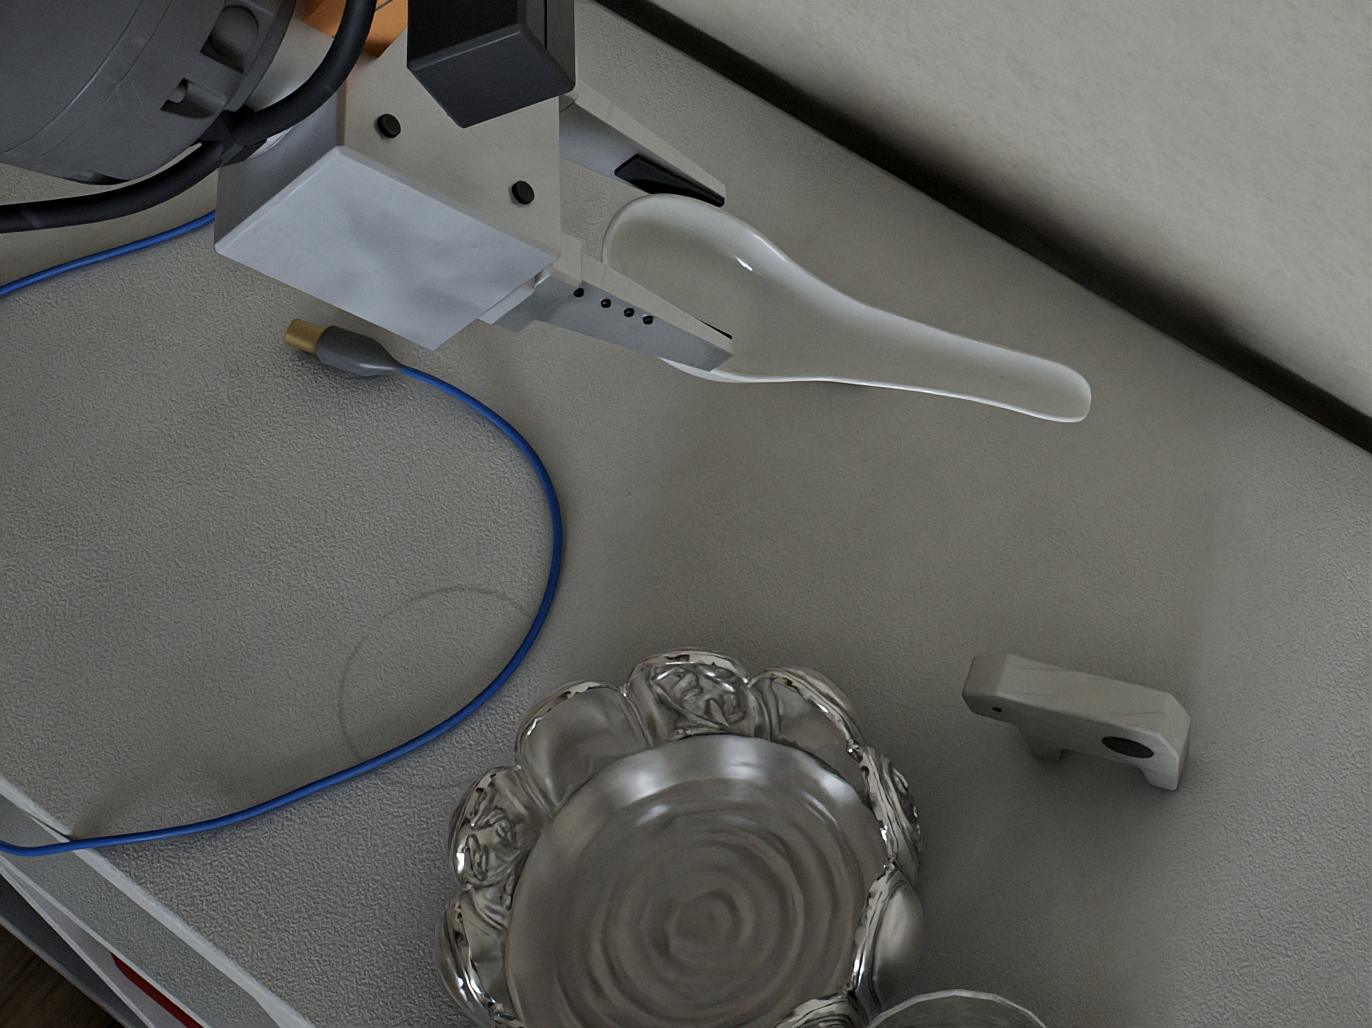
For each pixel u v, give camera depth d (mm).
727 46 1368
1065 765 1169
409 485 1269
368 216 824
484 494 1262
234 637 1243
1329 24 1038
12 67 760
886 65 1279
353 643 1234
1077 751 1155
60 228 1358
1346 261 1151
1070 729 1141
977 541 1223
